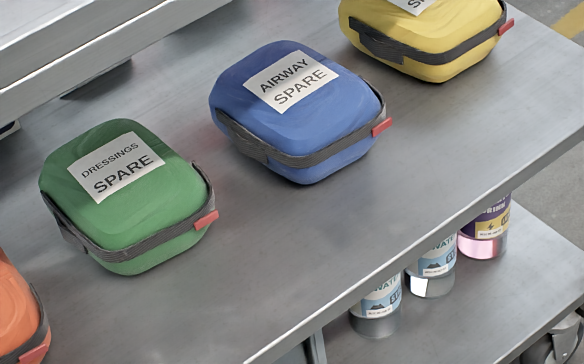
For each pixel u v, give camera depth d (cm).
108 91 111.6
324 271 91.5
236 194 99.1
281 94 96.6
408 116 103.8
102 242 89.0
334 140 95.0
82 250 92.2
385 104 105.4
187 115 107.6
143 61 114.5
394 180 98.1
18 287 85.3
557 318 122.4
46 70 57.5
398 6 104.4
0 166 105.5
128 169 92.0
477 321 122.4
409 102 105.2
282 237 94.8
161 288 92.2
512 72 106.6
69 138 107.2
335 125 94.6
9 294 84.5
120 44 59.7
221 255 94.1
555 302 122.9
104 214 89.4
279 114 95.5
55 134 107.8
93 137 95.7
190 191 90.7
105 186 90.9
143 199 89.8
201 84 110.7
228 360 86.2
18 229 99.1
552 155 99.6
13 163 105.5
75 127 108.2
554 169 164.6
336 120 94.7
